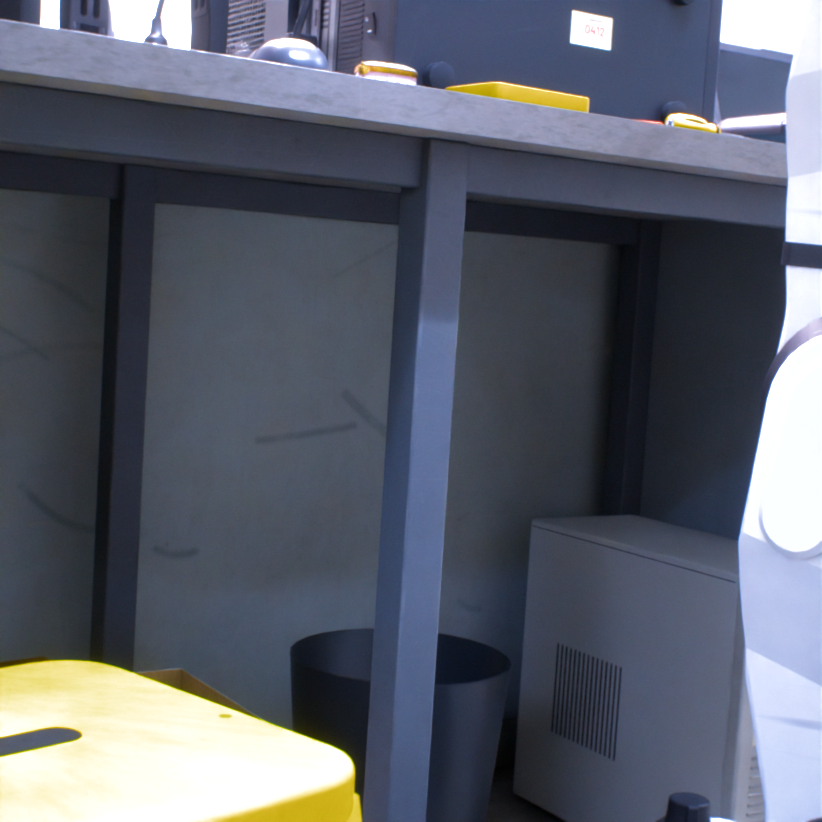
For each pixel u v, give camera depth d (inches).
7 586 66.95
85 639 69.43
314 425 75.43
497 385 82.01
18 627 67.46
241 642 74.33
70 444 67.96
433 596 47.87
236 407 72.72
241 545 73.72
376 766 48.36
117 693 32.03
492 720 62.92
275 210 69.65
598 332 85.90
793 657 40.02
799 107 38.82
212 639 73.35
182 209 69.91
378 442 77.82
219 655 73.68
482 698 61.89
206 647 73.21
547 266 83.15
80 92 39.67
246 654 74.57
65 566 68.46
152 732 29.45
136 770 27.15
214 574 73.02
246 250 72.10
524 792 78.28
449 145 46.31
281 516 74.88
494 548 83.15
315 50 44.70
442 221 46.47
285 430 74.47
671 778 68.60
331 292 75.15
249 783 26.82
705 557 69.02
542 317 83.34
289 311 73.86
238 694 74.56
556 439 84.93
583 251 84.57
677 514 82.66
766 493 38.49
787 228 39.95
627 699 71.27
